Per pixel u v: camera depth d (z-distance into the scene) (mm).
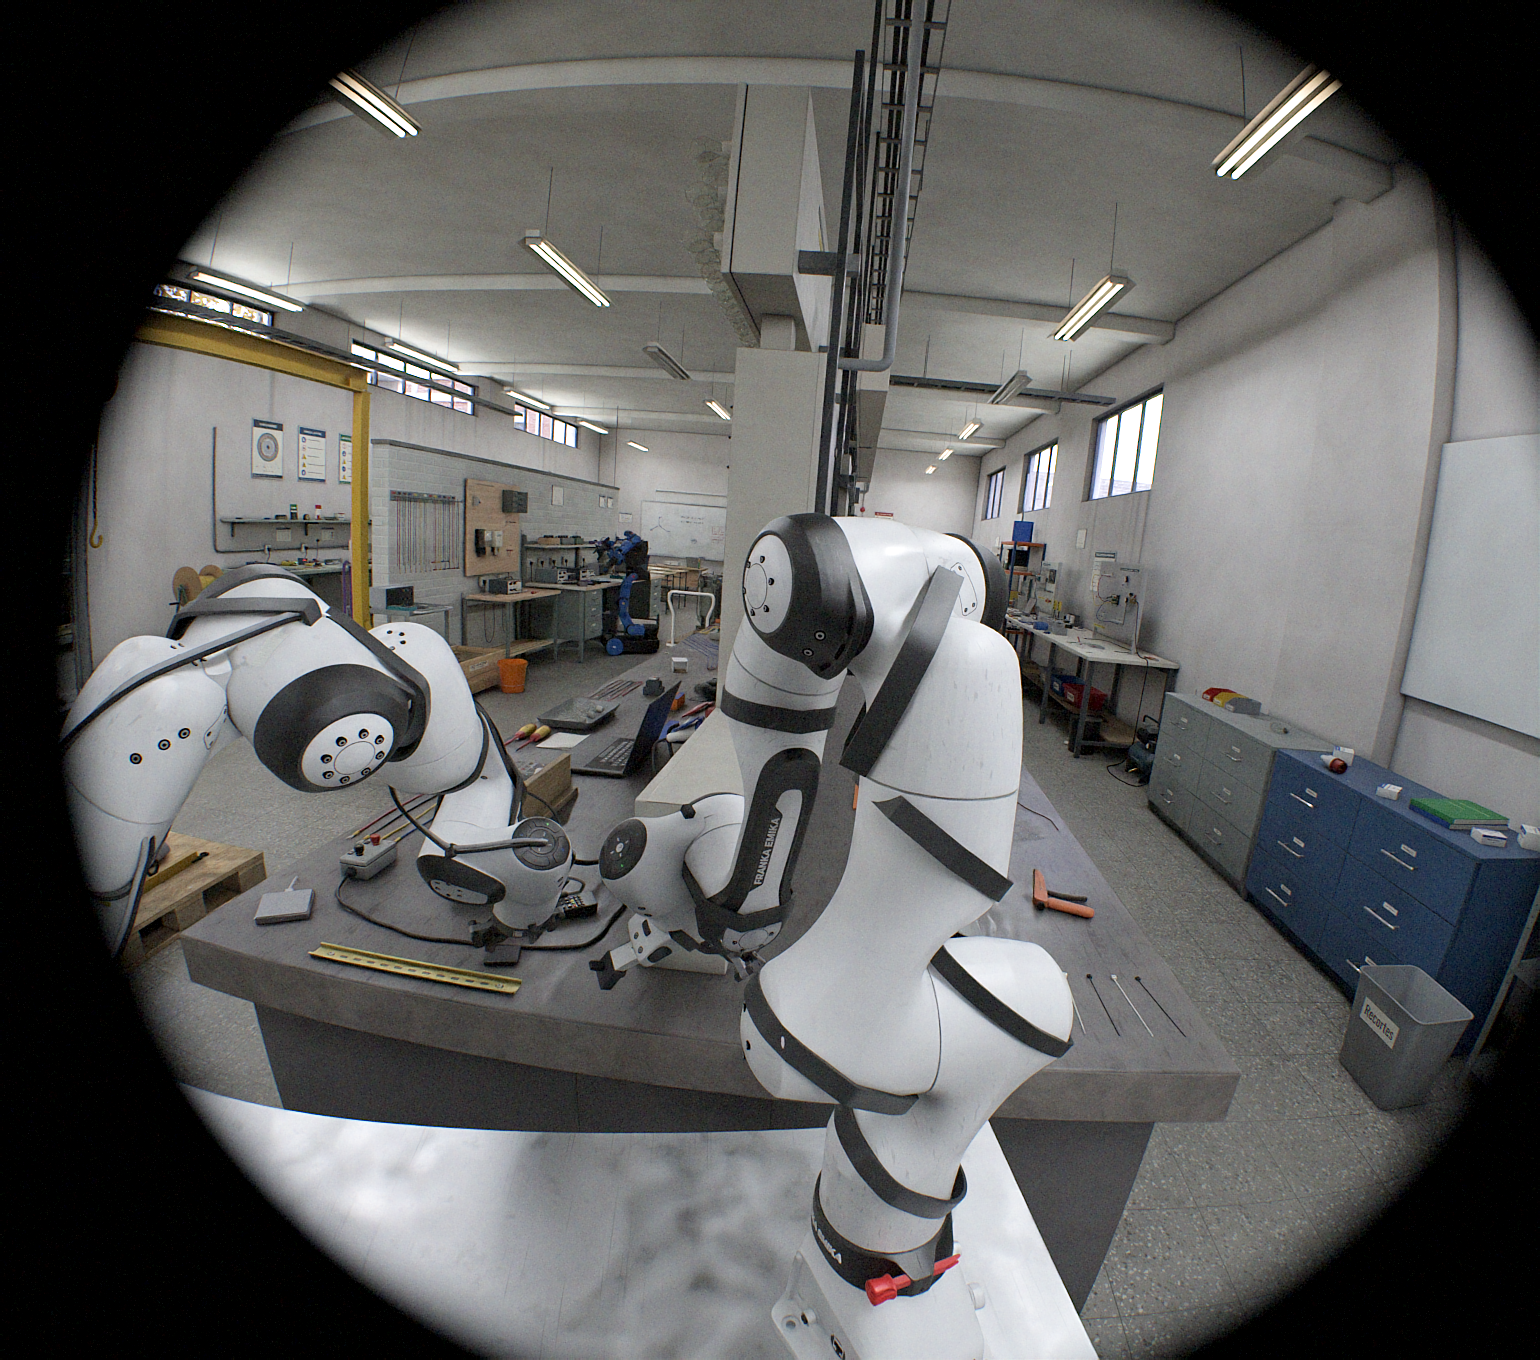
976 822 422
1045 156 3389
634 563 8040
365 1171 607
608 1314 512
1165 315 5501
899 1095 454
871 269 4853
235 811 3083
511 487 6742
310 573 6426
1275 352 4104
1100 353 6826
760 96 1342
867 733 429
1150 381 6158
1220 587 4703
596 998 989
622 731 2316
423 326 7498
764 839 624
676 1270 567
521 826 788
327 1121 658
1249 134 2176
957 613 497
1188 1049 966
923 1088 455
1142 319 5651
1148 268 4629
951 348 7266
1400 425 2847
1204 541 4982
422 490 5341
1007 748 426
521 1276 534
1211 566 4852
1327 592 3363
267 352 2557
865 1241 483
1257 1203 1504
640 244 5052
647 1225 612
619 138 3514
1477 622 2449
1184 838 3927
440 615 5805
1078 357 7066
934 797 421
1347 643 3179
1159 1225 1462
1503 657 2302
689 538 15857
